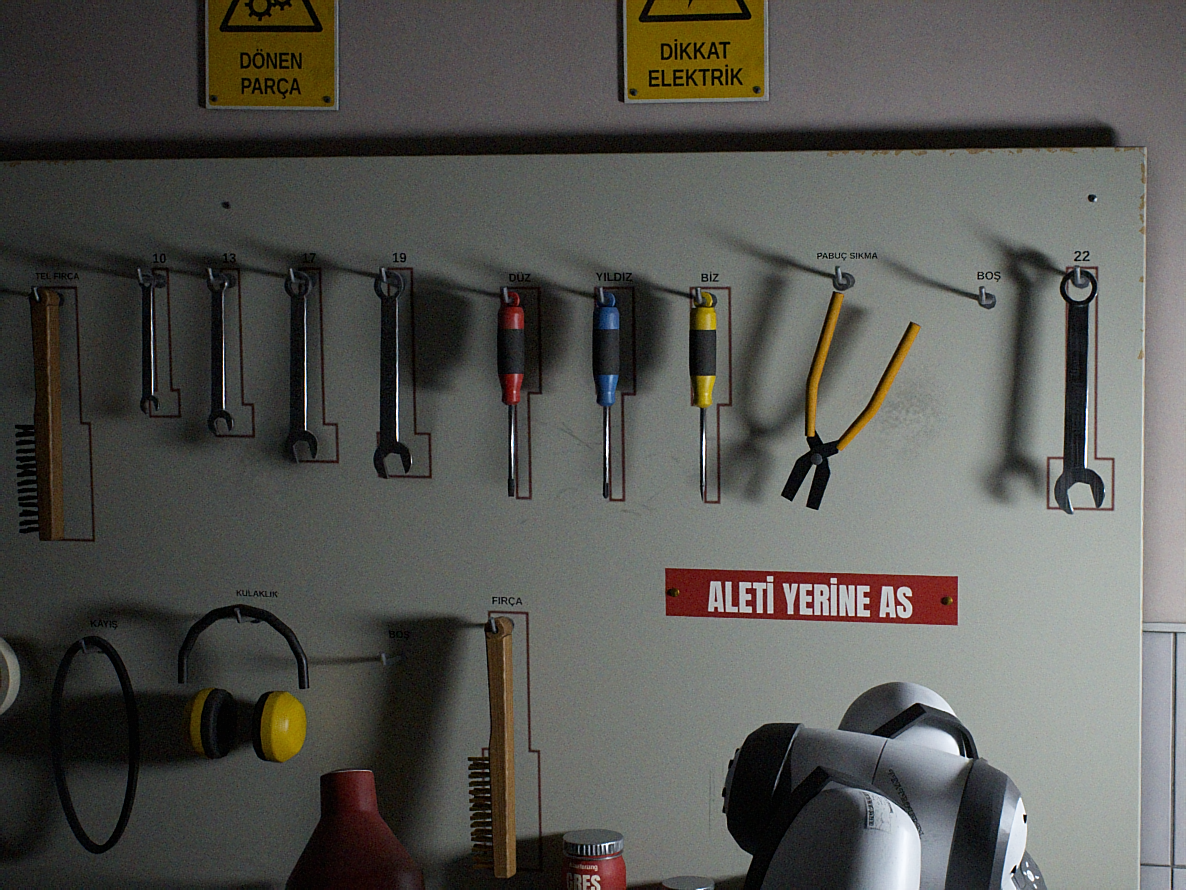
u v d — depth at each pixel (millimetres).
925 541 2672
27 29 2896
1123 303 2594
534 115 2760
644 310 2720
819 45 2675
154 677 2911
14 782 2970
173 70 2857
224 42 2835
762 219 2677
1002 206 2614
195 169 2829
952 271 2634
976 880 1893
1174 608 2649
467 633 2810
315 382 2822
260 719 2797
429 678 2827
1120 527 2620
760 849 1861
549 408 2758
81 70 2885
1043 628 2652
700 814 2767
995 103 2636
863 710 2018
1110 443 2613
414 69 2788
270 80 2826
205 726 2812
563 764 2800
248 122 2842
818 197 2660
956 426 2651
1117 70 2602
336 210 2793
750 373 2699
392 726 2845
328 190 2793
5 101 2912
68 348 2891
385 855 2541
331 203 2794
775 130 2696
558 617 2782
